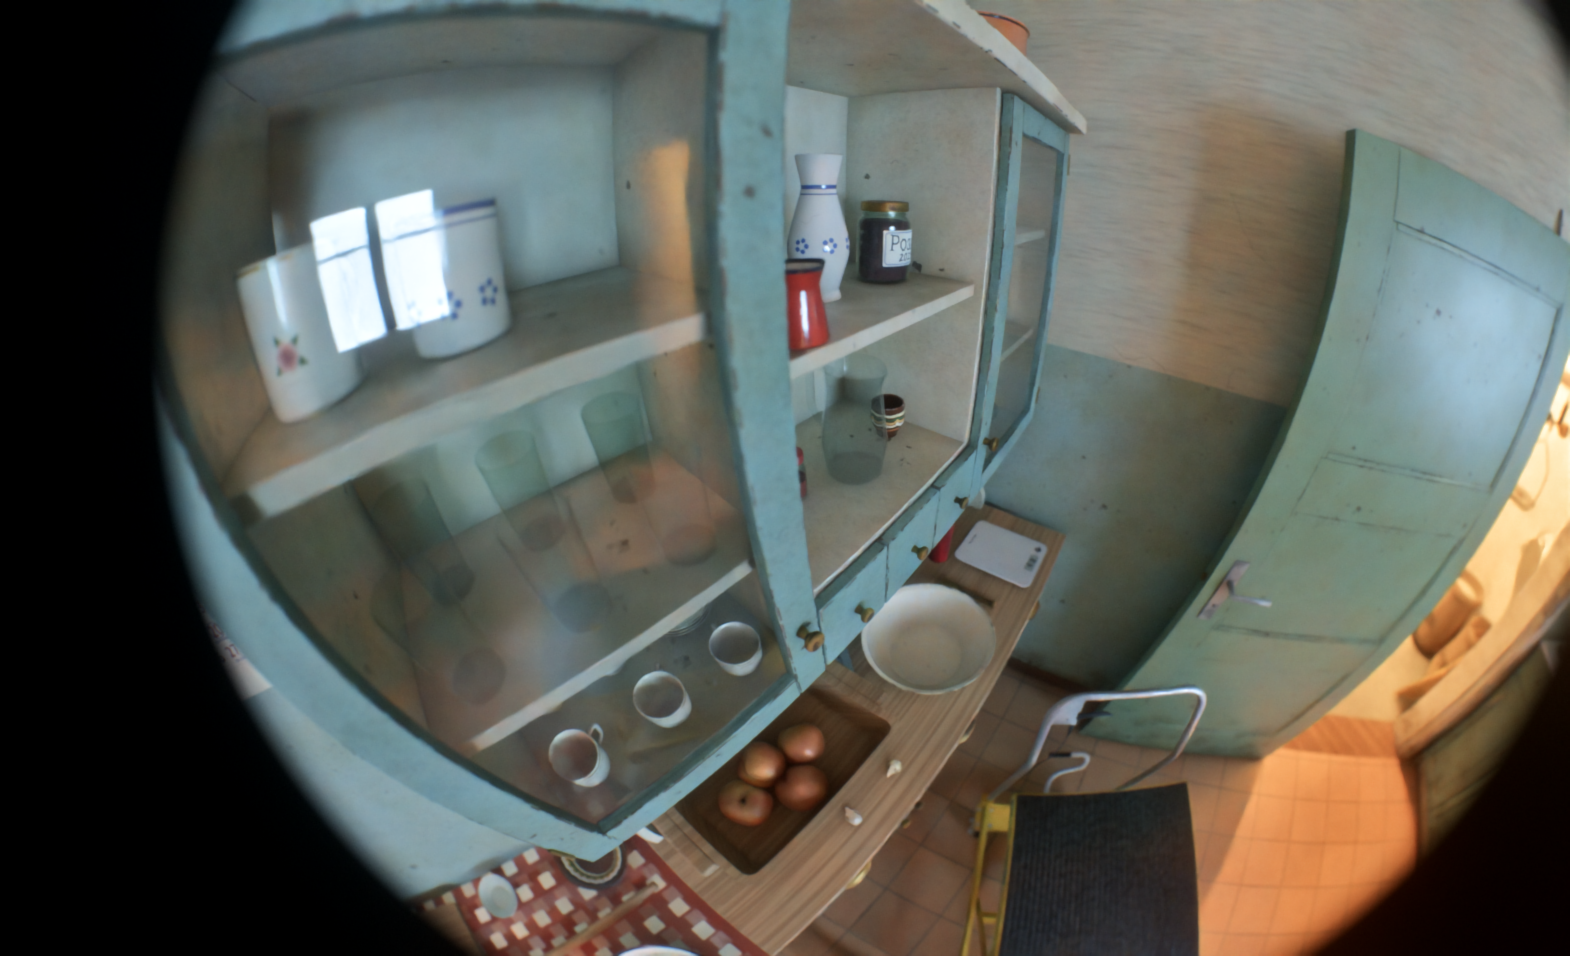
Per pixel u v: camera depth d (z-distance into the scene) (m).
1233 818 0.573
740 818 0.369
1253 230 0.686
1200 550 0.916
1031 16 0.805
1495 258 0.243
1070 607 1.219
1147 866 0.343
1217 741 0.833
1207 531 0.896
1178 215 0.779
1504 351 0.256
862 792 0.484
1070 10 0.750
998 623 0.853
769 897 0.273
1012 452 1.195
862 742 0.571
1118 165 0.823
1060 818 0.517
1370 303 0.450
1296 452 0.588
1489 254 0.253
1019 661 1.422
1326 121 0.508
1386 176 0.371
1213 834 0.549
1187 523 0.928
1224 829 0.548
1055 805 0.551
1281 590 0.656
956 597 0.850
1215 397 0.826
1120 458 1.008
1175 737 0.914
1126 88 0.752
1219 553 0.740
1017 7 0.814
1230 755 0.818
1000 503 1.269
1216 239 0.742
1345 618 0.560
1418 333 0.400
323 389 0.093
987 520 1.189
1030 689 1.344
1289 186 0.608
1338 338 0.501
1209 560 0.904
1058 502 1.149
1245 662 0.732
